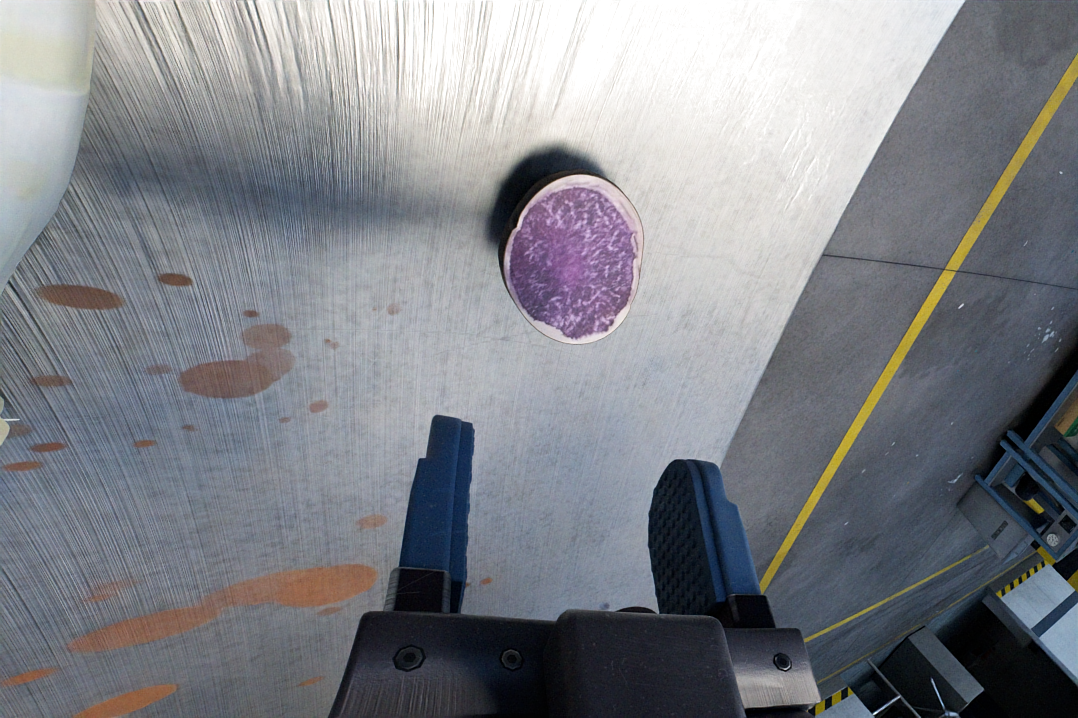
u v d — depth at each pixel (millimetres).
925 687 6664
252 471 196
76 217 141
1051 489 3766
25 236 131
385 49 148
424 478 115
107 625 208
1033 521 4176
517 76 175
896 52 283
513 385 262
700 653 104
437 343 217
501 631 101
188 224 149
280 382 183
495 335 238
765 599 154
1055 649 7692
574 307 233
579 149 211
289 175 152
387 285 188
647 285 284
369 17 143
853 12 249
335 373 193
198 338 164
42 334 152
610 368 302
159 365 164
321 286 173
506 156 191
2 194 124
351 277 178
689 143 246
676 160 247
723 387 377
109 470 176
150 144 139
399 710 82
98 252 146
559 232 205
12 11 113
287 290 168
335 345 187
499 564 329
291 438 197
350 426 209
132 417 170
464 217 194
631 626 99
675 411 360
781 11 226
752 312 350
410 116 161
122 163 139
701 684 100
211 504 197
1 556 180
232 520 204
